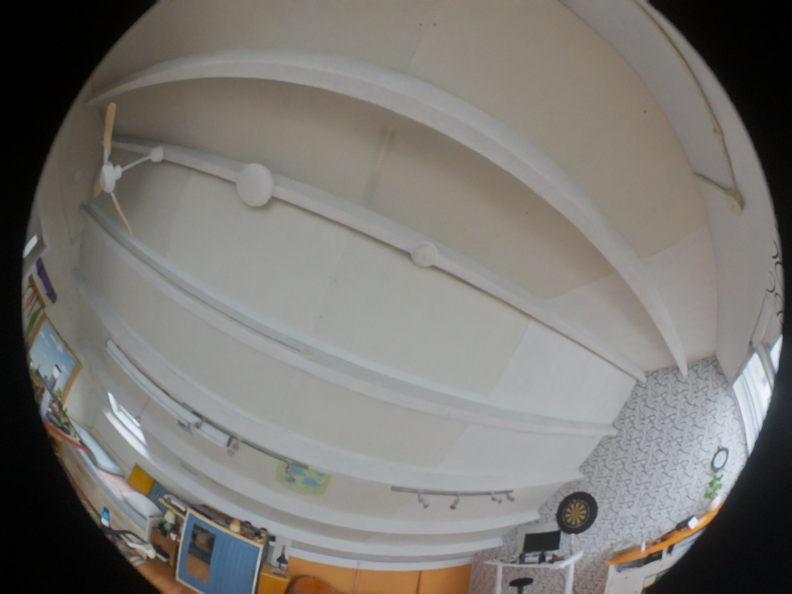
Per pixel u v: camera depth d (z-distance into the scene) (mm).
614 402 1771
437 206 947
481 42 320
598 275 910
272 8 225
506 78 393
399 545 1851
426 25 310
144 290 986
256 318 1157
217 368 1169
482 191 794
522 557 1311
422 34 338
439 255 1066
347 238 1139
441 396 1323
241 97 569
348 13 288
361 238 1147
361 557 1887
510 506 1893
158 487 1018
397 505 1593
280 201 1055
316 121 682
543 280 1136
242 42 326
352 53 420
